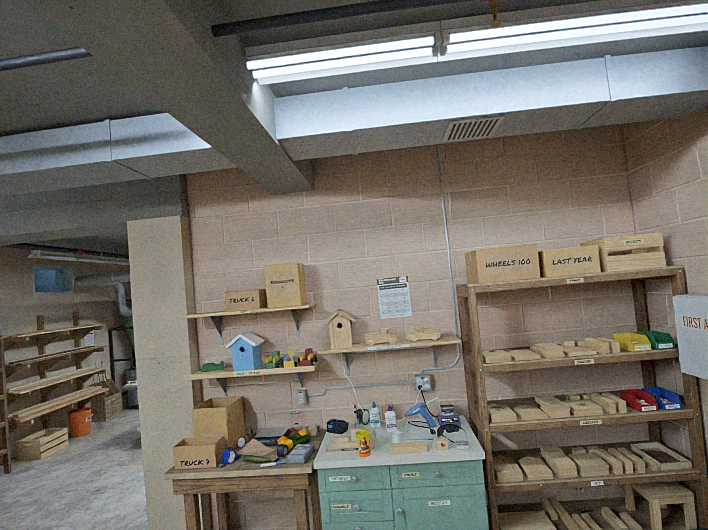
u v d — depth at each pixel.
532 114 1.941
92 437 5.974
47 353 6.041
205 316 2.696
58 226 3.006
